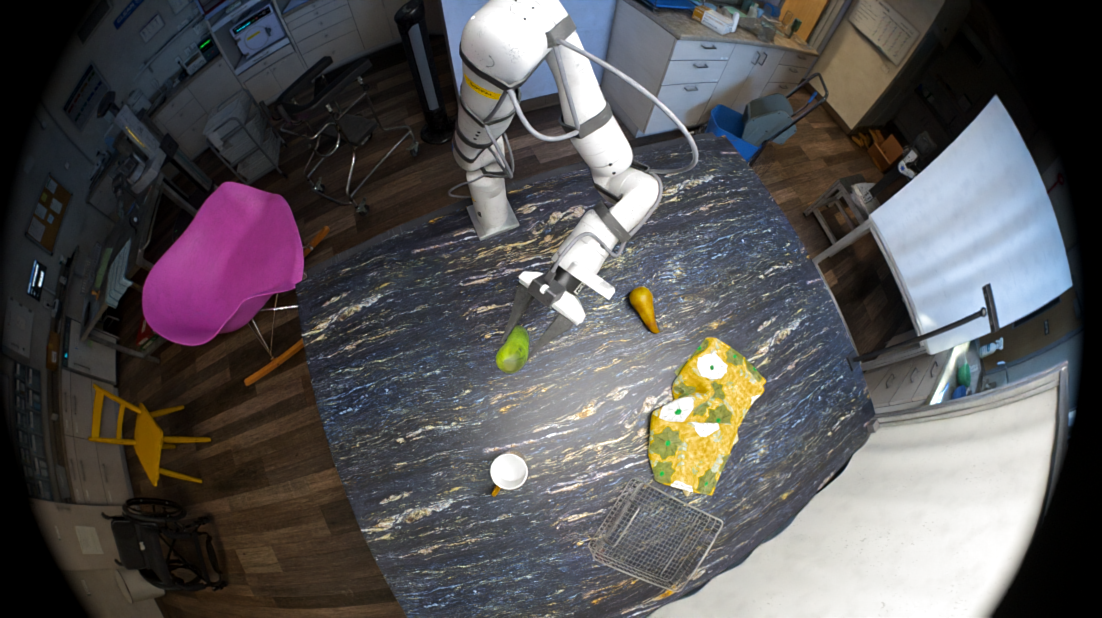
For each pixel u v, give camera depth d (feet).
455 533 2.348
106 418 3.585
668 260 3.114
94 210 4.226
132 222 2.775
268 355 5.321
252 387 5.107
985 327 1.670
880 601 0.693
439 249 3.099
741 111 6.754
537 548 2.328
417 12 3.910
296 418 4.998
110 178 4.302
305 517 4.437
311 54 7.008
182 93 4.795
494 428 2.631
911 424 1.969
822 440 2.566
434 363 2.779
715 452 2.499
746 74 5.411
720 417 2.650
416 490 2.448
